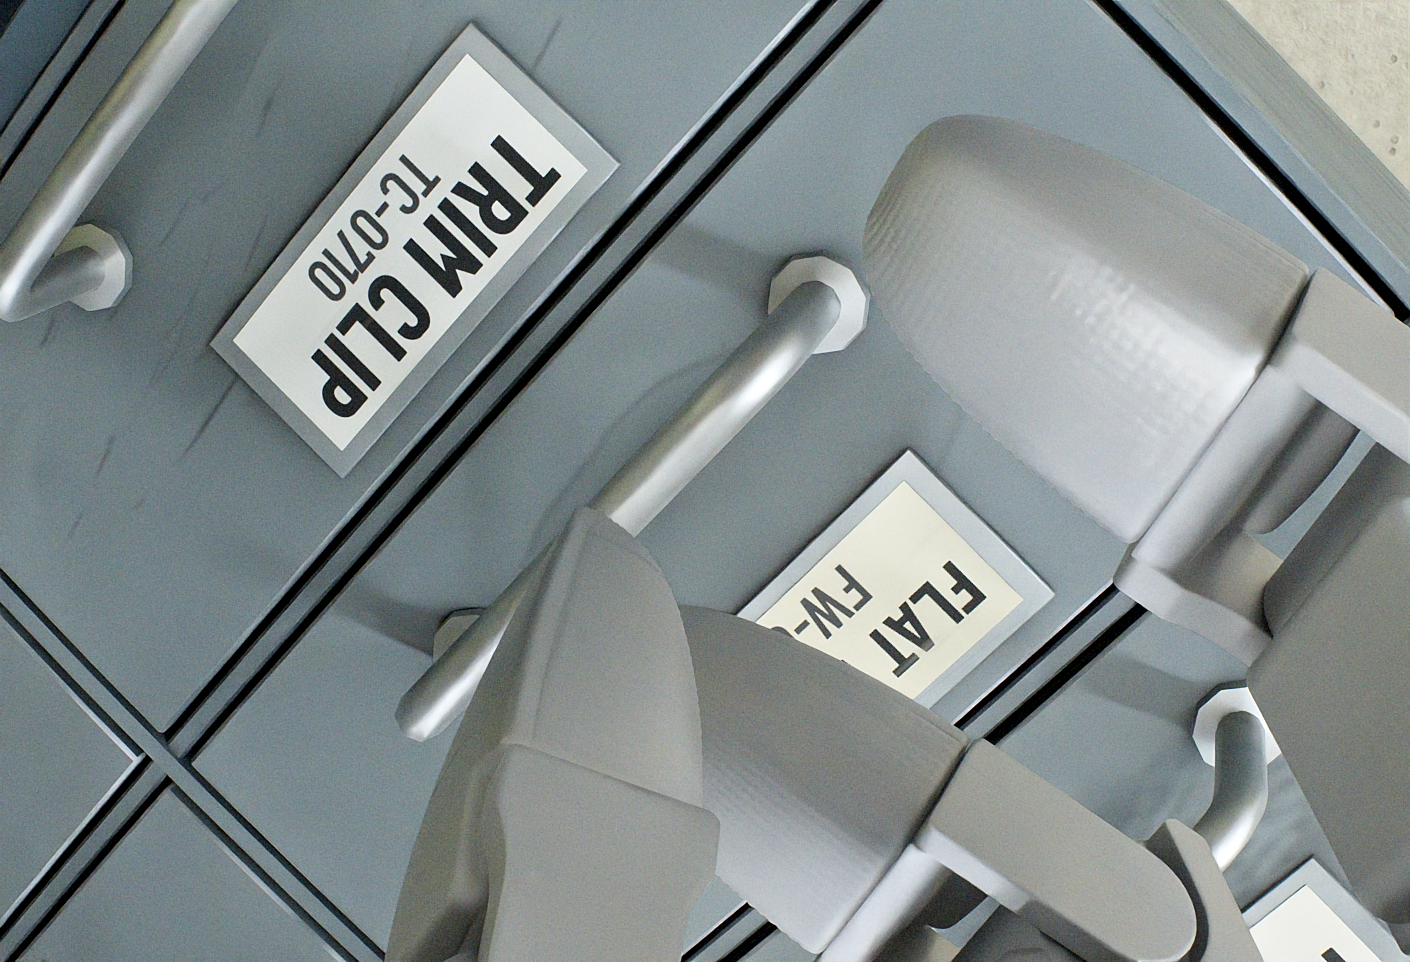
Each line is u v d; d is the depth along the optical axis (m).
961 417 0.294
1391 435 0.134
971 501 0.297
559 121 0.295
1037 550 0.297
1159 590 0.148
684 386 0.304
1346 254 0.343
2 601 0.349
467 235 0.304
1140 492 0.143
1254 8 0.556
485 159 0.299
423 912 0.115
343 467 0.320
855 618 0.305
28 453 0.337
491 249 0.303
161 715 0.346
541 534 0.316
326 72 0.304
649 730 0.125
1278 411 0.138
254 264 0.316
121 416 0.330
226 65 0.307
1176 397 0.139
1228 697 0.293
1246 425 0.139
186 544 0.334
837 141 0.287
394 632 0.328
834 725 0.175
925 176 0.147
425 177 0.303
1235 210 0.275
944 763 0.176
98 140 0.275
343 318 0.313
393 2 0.298
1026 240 0.142
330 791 0.341
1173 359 0.138
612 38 0.291
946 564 0.299
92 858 0.363
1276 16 0.555
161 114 0.313
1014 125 0.149
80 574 0.342
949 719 0.308
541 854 0.111
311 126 0.307
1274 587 0.149
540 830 0.113
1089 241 0.140
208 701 0.345
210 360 0.323
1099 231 0.141
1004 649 0.303
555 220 0.300
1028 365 0.144
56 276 0.306
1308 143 0.309
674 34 0.288
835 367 0.297
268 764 0.343
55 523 0.340
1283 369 0.136
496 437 0.314
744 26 0.286
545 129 0.296
